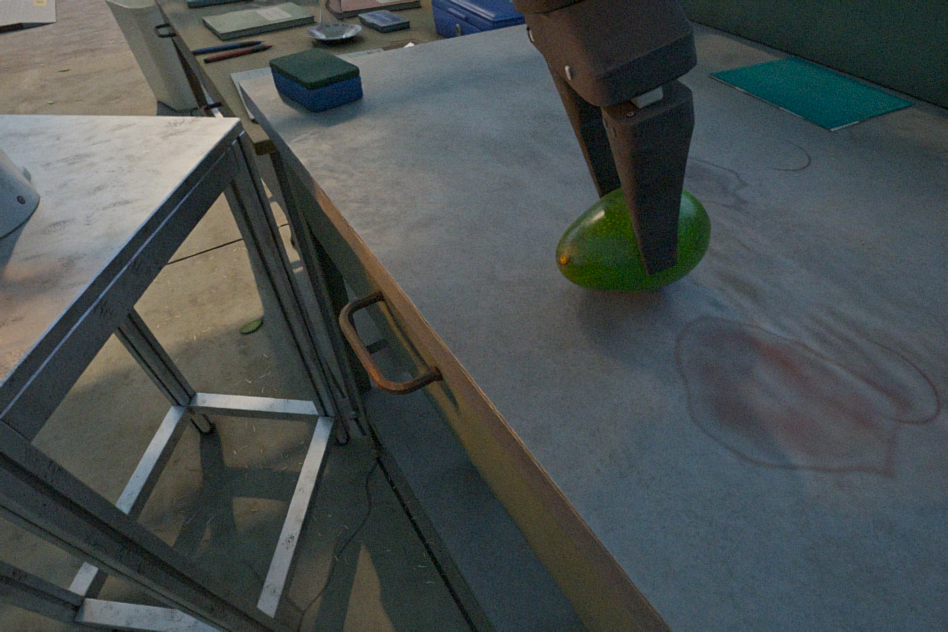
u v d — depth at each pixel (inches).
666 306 12.17
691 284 12.75
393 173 16.49
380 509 41.91
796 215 15.03
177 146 21.91
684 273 11.41
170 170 20.42
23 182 18.50
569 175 16.50
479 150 17.65
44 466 14.16
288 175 25.03
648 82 6.93
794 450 9.42
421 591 37.47
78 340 15.29
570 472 9.10
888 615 7.40
